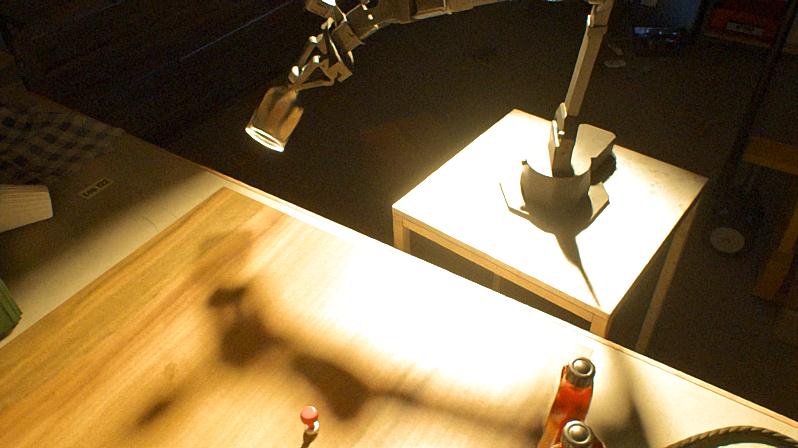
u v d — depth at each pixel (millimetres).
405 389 954
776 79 3371
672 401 926
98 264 1180
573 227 1204
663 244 1182
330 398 946
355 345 1019
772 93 3265
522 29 3927
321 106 3299
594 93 3318
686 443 863
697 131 3022
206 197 1322
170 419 927
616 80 3414
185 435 906
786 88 3298
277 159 2951
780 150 2137
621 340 2106
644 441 880
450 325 1044
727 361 2030
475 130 3086
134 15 2703
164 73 2920
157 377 983
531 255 1151
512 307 1071
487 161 1373
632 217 1221
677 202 1251
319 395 950
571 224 1211
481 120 3153
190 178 1374
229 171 2890
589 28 1028
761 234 2471
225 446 892
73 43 2518
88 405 949
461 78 3481
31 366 1006
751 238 2266
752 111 2092
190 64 3027
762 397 1928
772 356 2040
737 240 2299
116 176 1388
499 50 3721
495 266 1164
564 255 1148
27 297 1122
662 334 2119
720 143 2942
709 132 3013
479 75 3501
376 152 2439
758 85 2038
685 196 1264
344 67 1049
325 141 3052
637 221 1212
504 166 1358
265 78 3470
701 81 3379
